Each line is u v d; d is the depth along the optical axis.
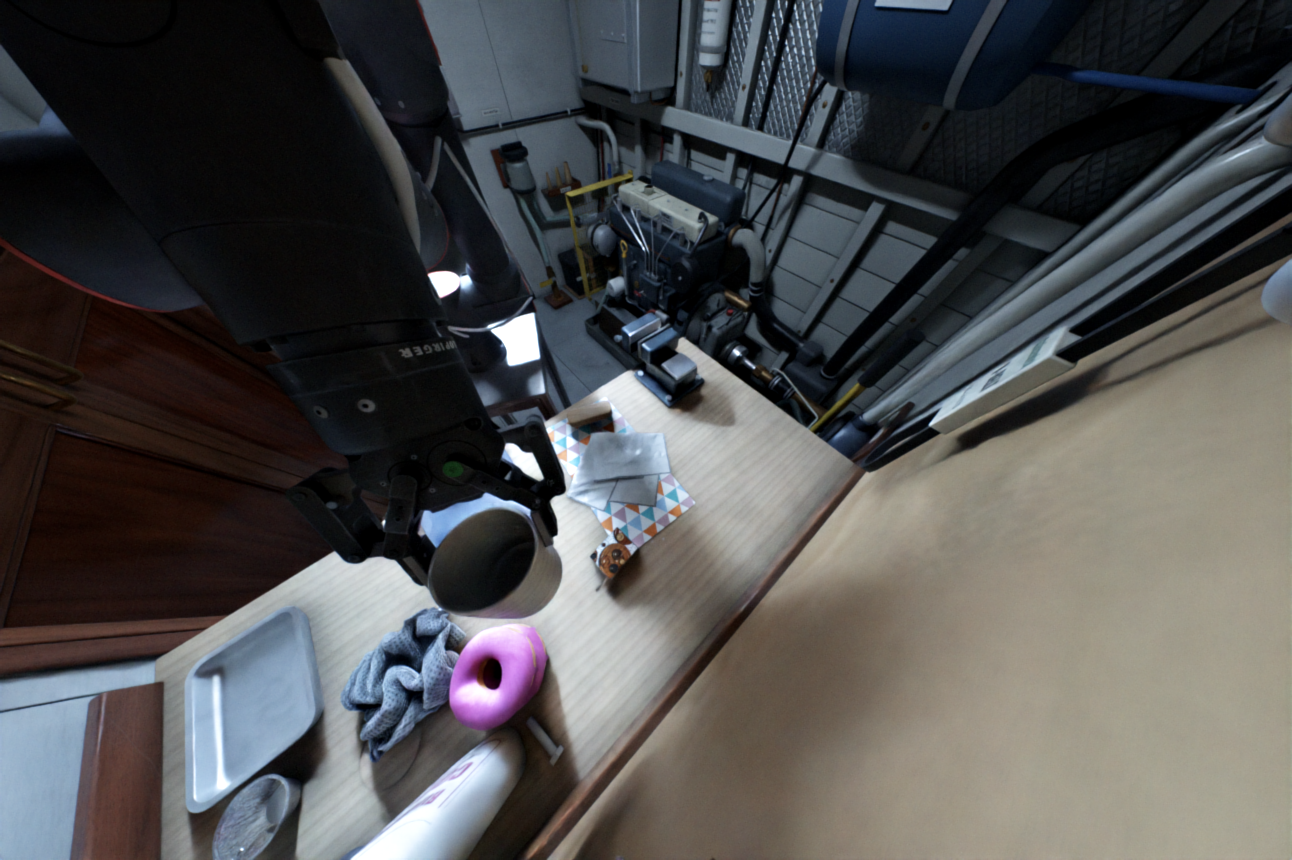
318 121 0.098
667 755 0.235
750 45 0.996
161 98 0.077
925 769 0.097
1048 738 0.081
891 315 1.048
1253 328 0.131
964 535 0.172
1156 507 0.105
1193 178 0.254
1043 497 0.149
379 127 0.116
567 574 0.447
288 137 0.091
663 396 0.619
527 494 0.189
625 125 1.614
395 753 0.343
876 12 0.594
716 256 1.309
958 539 0.173
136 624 0.415
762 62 1.027
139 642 0.407
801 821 0.115
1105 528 0.113
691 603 0.426
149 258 0.146
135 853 0.289
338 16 0.287
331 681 0.378
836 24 0.645
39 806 0.291
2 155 0.121
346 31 0.297
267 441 0.961
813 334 1.424
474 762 0.279
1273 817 0.051
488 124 1.491
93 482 0.542
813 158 1.021
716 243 1.247
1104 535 0.112
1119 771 0.068
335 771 0.334
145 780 0.319
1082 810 0.068
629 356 1.914
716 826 0.144
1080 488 0.136
